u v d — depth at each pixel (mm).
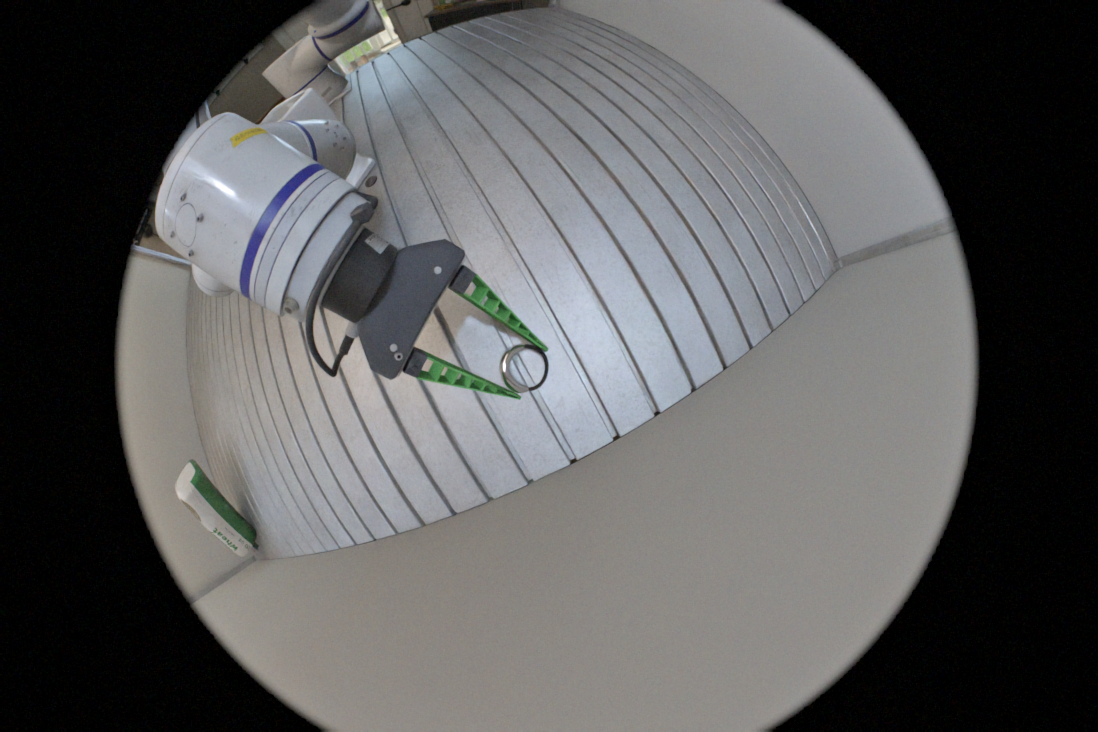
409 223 300
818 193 262
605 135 300
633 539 132
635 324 300
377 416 300
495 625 99
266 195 58
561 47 300
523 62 308
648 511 151
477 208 300
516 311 300
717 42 160
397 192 300
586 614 90
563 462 300
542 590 120
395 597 145
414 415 300
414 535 277
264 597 113
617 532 146
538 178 300
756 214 300
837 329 167
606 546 138
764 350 267
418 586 158
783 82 132
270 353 307
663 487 167
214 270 54
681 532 116
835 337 161
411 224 300
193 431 274
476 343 300
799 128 194
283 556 300
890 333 85
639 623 72
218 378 300
